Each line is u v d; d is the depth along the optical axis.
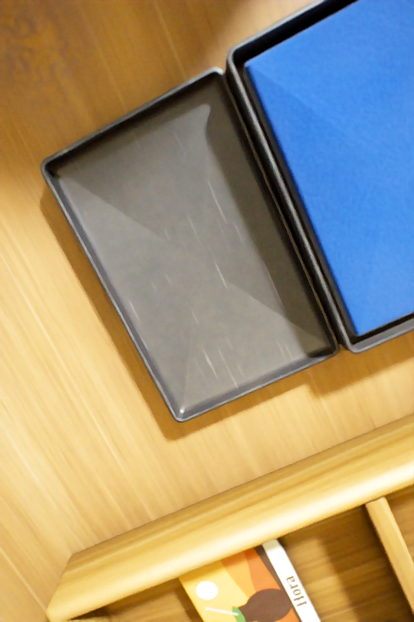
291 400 0.164
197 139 0.140
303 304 0.152
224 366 0.158
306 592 0.175
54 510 0.178
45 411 0.167
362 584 0.173
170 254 0.149
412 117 0.127
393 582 0.173
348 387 0.162
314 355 0.154
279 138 0.129
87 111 0.141
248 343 0.156
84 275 0.154
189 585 0.166
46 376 0.164
